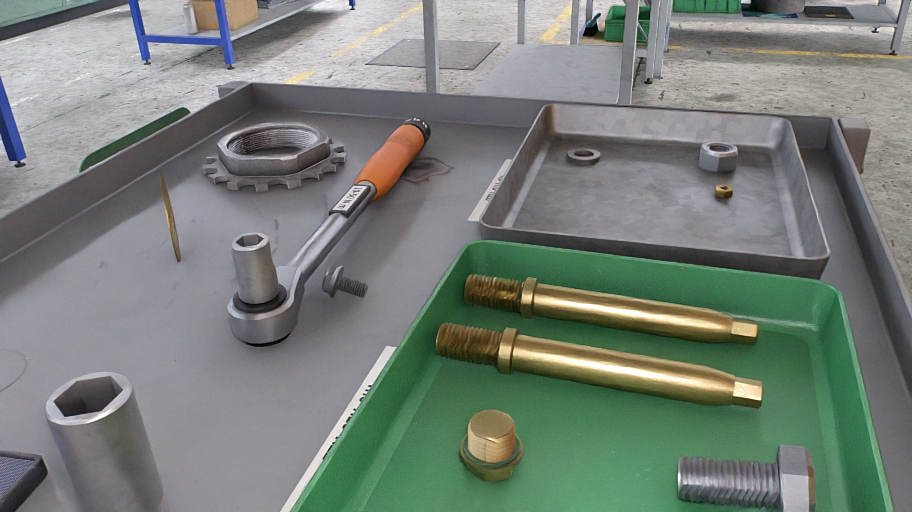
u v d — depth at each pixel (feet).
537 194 2.010
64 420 0.906
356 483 1.098
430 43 8.697
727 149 2.130
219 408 1.299
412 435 1.208
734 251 1.501
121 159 2.140
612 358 1.263
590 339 1.425
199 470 1.171
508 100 2.488
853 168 1.890
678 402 1.260
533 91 10.863
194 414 1.287
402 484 1.116
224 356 1.432
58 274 1.728
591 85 11.044
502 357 1.296
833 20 14.359
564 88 10.950
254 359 1.421
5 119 10.063
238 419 1.273
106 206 2.052
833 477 1.100
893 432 1.201
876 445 1.018
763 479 1.012
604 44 13.475
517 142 2.395
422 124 2.320
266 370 1.390
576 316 1.435
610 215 1.887
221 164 2.236
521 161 2.040
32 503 1.120
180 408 1.302
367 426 1.133
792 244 1.724
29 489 1.127
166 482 1.151
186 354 1.441
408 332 1.284
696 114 2.260
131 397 0.954
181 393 1.338
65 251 1.827
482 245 1.574
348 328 1.503
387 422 1.200
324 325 1.515
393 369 1.218
